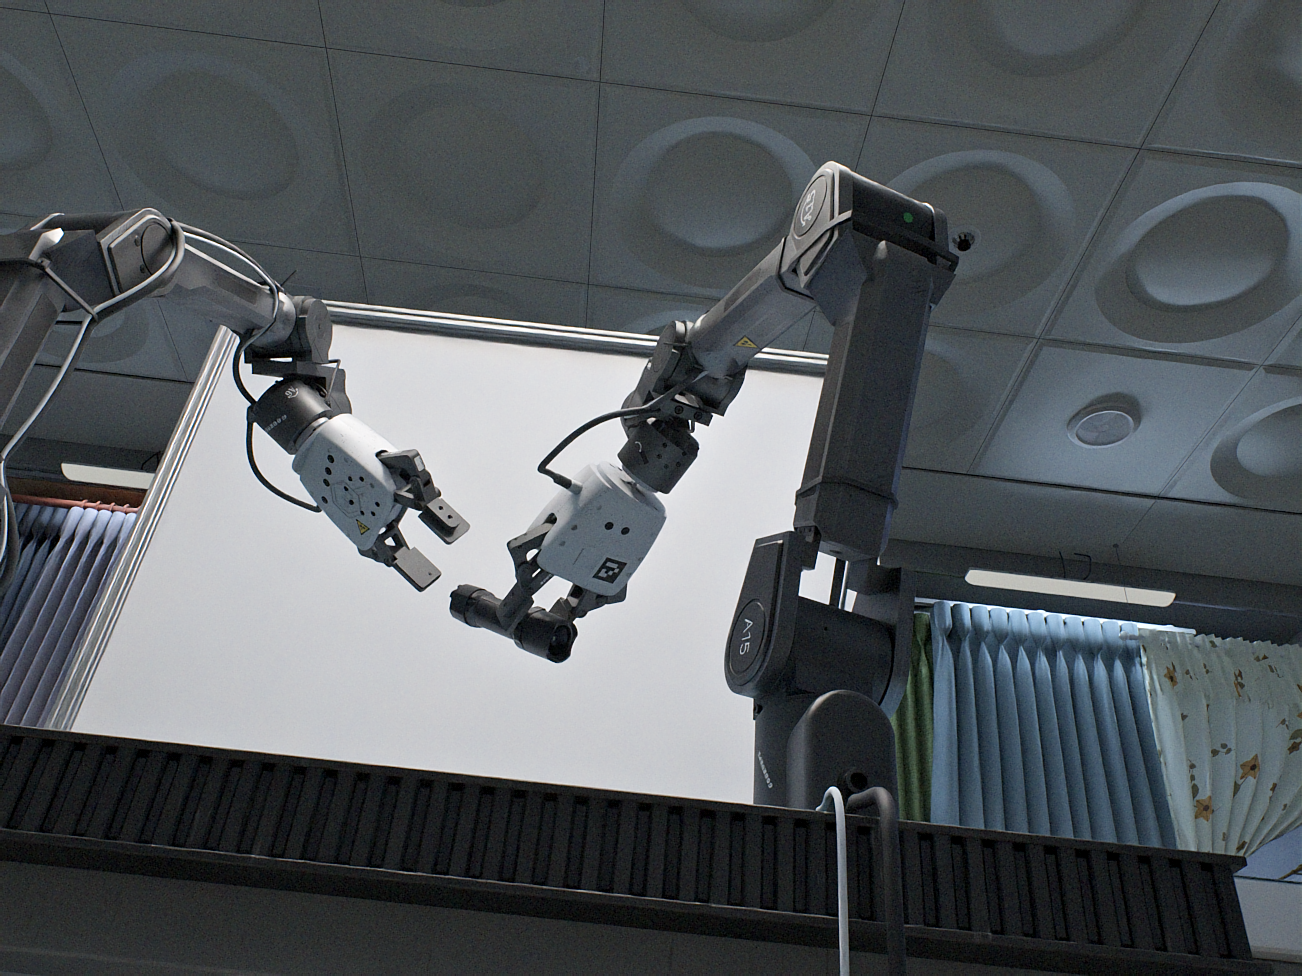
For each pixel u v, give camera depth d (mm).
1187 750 3179
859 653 574
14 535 660
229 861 409
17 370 673
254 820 422
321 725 1197
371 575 1313
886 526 605
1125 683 3414
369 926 437
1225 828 2993
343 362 1510
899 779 3283
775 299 803
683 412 947
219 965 425
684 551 1362
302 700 1213
